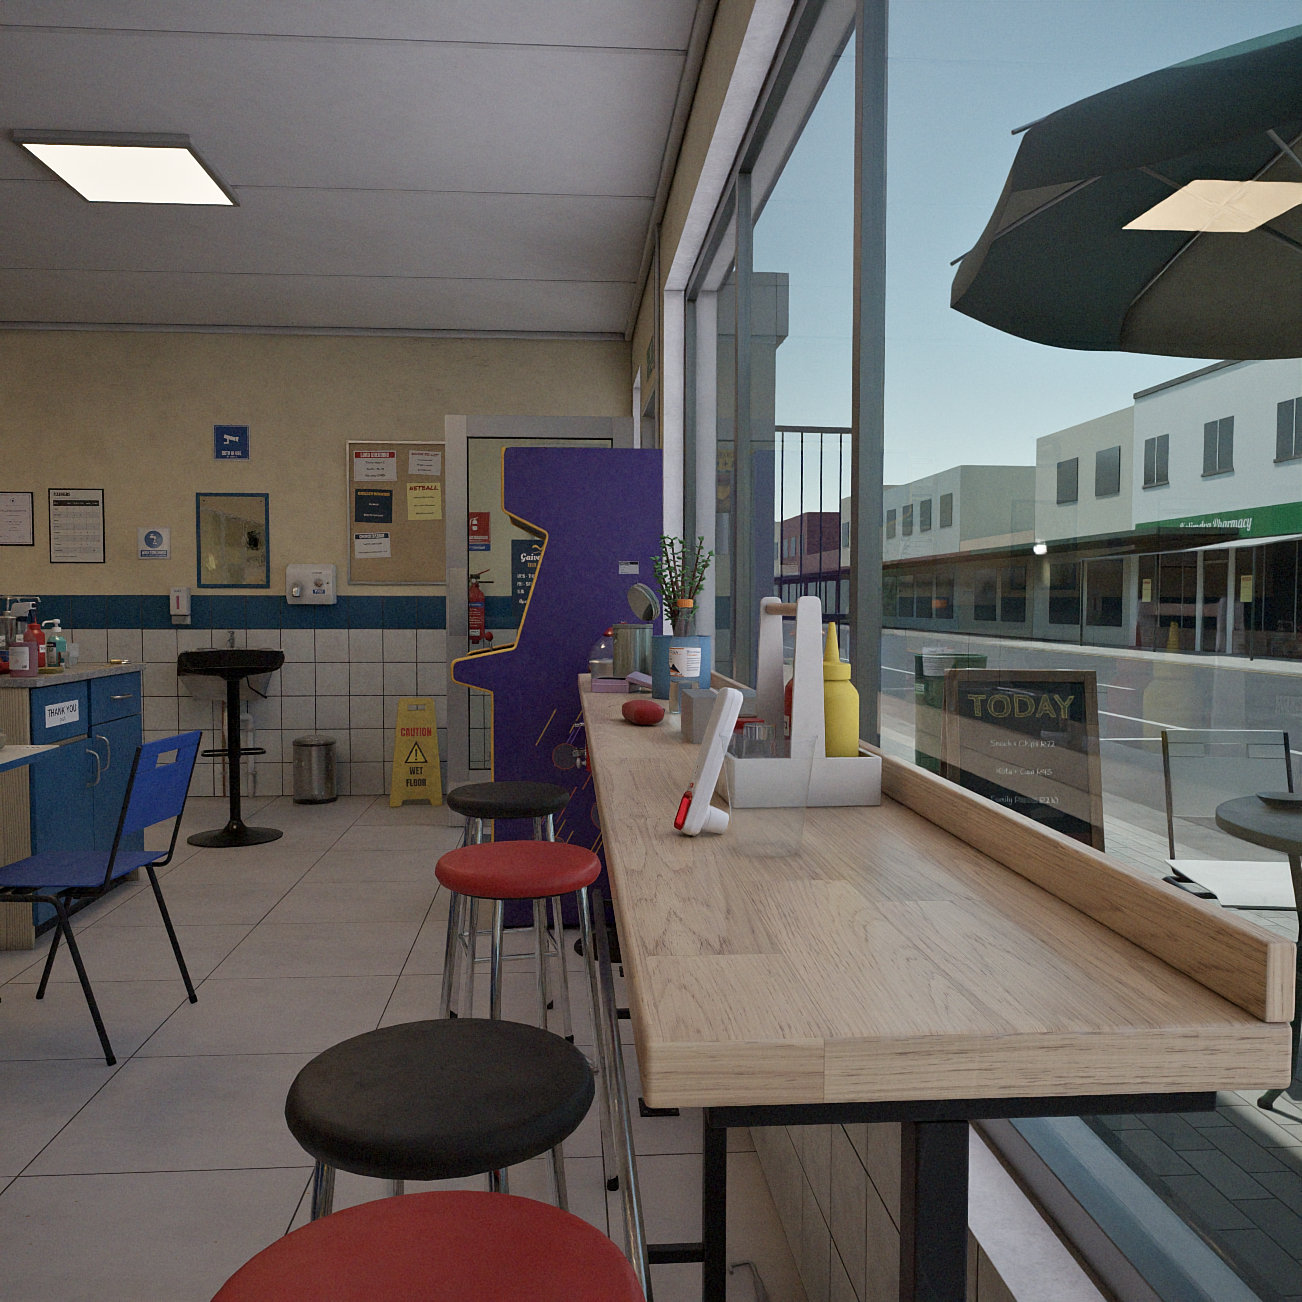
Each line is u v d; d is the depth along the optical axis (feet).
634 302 19.412
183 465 21.827
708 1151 5.325
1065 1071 1.975
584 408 22.328
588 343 22.275
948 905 2.777
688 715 6.101
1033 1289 3.369
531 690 13.039
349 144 13.070
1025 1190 3.936
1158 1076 1.988
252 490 21.942
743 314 10.533
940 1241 2.124
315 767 21.317
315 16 10.210
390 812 20.553
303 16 10.210
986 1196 3.896
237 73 11.316
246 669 17.752
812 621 4.067
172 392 21.749
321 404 21.960
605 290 19.184
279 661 18.080
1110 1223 3.432
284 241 16.600
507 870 6.993
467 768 19.124
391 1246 2.888
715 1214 5.341
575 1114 3.819
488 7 10.050
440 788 21.291
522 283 18.770
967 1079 1.963
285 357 21.870
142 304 20.142
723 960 2.348
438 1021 4.486
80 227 15.993
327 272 18.161
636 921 2.634
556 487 12.954
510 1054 4.115
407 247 16.871
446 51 10.856
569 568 13.008
